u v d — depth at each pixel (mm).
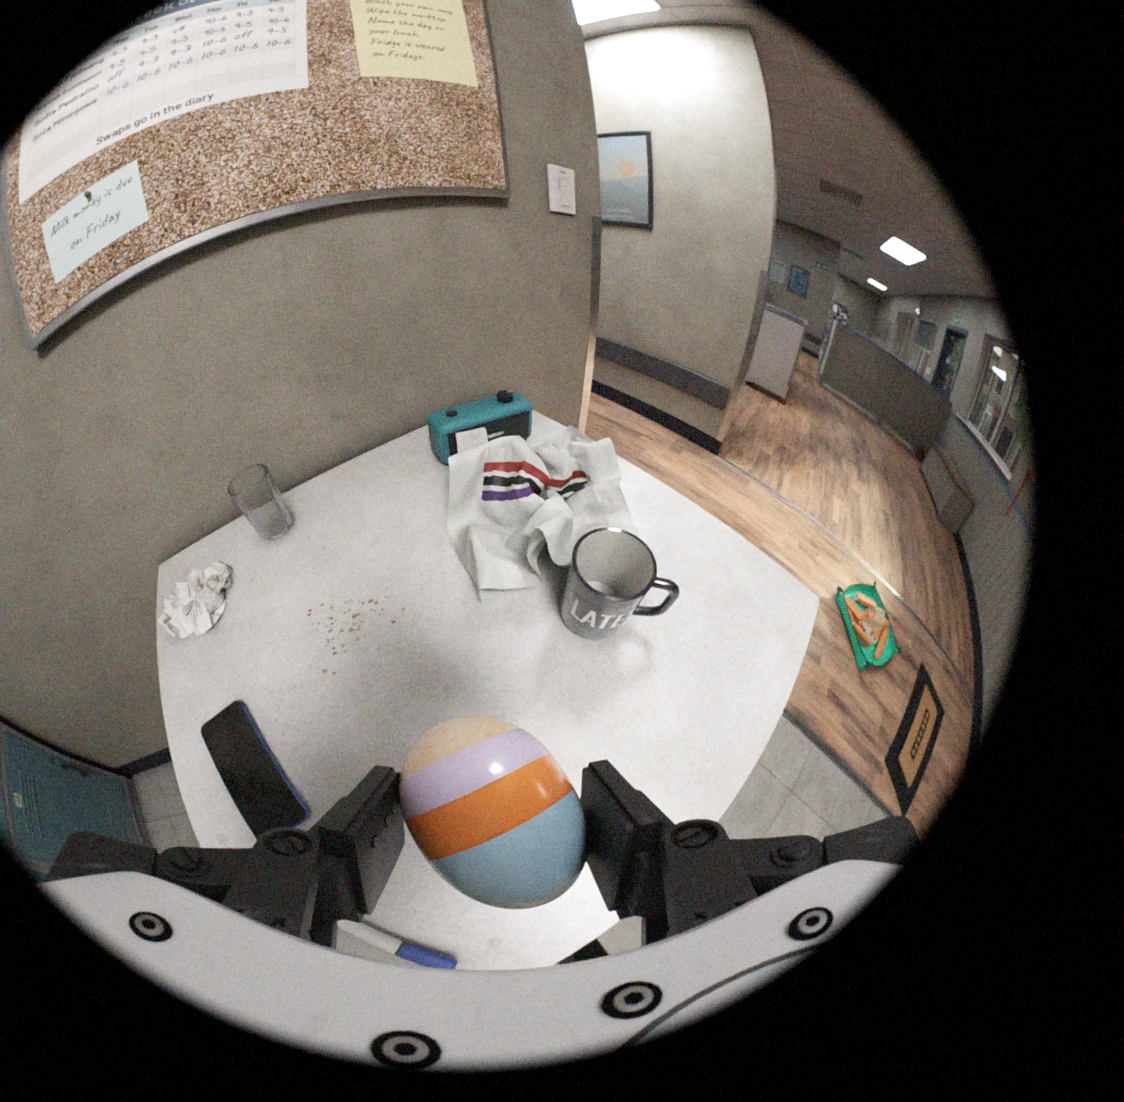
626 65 505
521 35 175
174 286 259
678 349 1544
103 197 103
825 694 559
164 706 242
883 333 2953
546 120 353
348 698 276
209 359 346
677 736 210
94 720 379
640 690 253
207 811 161
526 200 466
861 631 609
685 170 840
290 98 162
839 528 1067
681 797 164
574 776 205
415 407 610
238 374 386
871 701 404
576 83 294
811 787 339
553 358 758
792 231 2689
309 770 218
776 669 221
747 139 450
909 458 1348
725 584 317
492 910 116
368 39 123
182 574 400
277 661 305
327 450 546
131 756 505
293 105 173
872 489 1197
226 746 217
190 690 265
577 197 512
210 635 325
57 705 278
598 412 2049
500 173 389
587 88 309
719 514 1304
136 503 357
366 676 294
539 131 368
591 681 270
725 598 303
